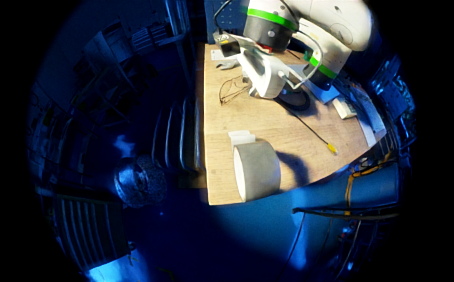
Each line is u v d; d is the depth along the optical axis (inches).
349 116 9.78
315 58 10.00
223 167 8.54
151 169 39.93
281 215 33.16
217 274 21.92
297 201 34.81
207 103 11.33
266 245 27.84
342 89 13.90
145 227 31.05
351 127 9.66
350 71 53.15
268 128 9.88
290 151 8.83
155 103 59.63
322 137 9.24
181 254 26.68
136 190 22.95
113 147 47.83
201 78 67.15
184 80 67.34
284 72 6.29
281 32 4.66
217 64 14.15
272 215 33.64
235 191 7.71
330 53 7.11
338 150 8.41
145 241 27.64
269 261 23.57
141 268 18.37
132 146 47.86
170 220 33.70
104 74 26.38
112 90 38.90
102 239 11.24
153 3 52.33
